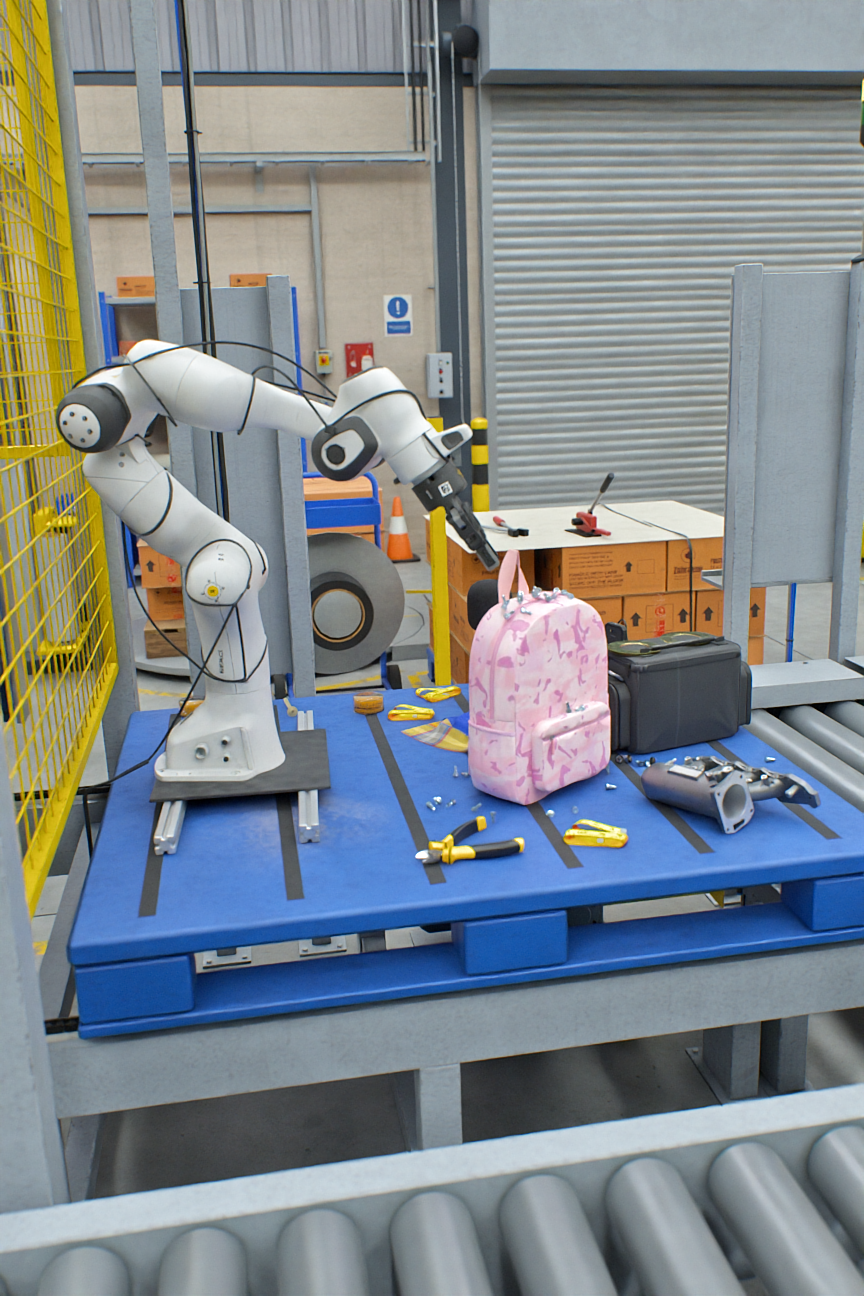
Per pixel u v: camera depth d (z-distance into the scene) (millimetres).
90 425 1691
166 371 1685
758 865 1598
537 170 7768
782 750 2504
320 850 1685
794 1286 1075
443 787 1911
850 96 8016
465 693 2430
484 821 1731
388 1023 1578
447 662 4028
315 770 1908
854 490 2807
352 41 7602
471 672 1811
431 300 7914
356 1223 1197
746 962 1658
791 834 1682
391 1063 1595
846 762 2459
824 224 8221
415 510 8261
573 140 7755
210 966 2778
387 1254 1214
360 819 1792
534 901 1543
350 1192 1194
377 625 4668
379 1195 1193
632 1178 1207
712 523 4519
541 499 8384
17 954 1181
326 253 7714
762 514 2833
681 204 7997
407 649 5478
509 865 1614
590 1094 2261
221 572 1756
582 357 8160
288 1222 1182
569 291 8017
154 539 1821
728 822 1684
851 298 2720
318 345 7854
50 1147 1269
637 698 1994
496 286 7920
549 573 4330
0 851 1149
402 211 7734
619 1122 1287
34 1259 1140
